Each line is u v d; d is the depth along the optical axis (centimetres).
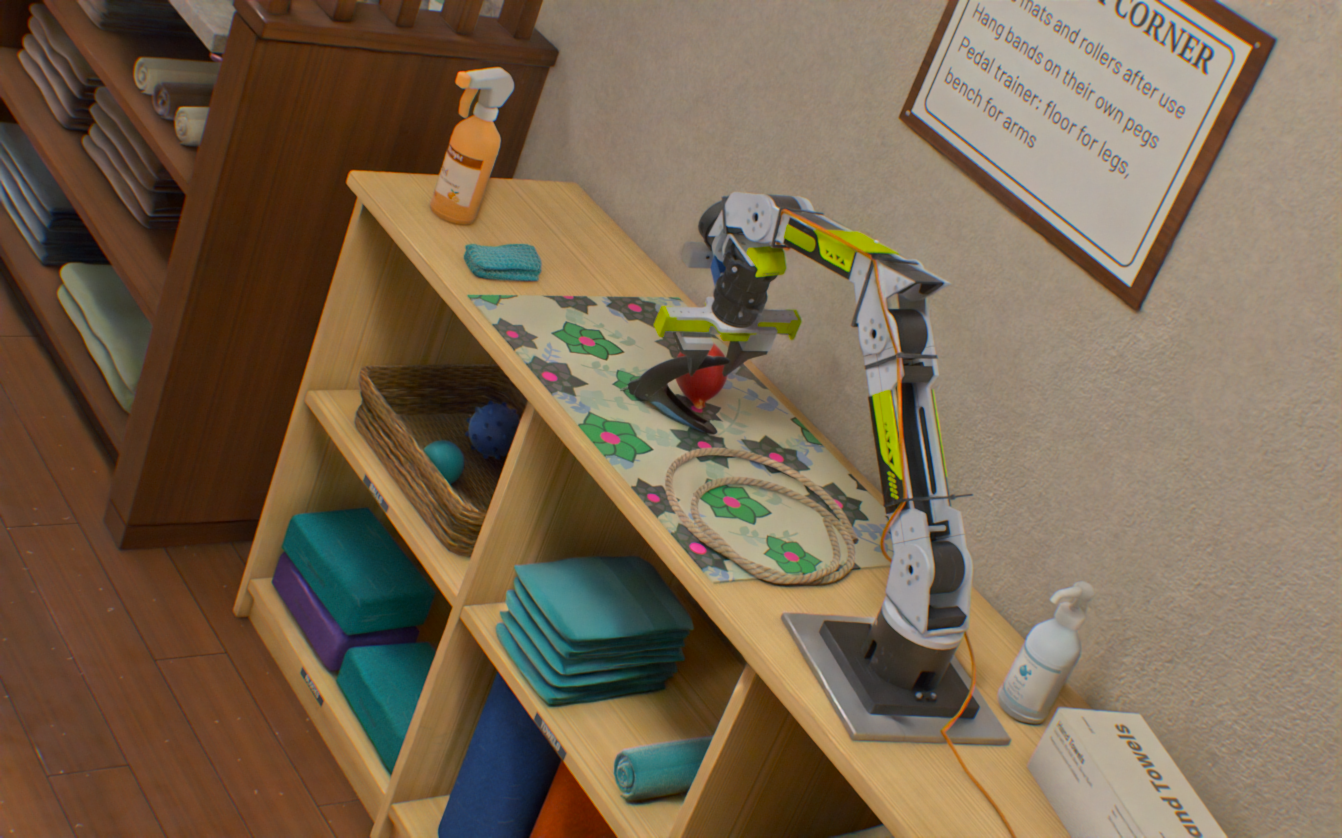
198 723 310.7
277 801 302.3
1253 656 226.1
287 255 322.3
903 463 226.2
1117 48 237.9
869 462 273.1
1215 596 229.9
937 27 260.5
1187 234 231.8
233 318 323.8
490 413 310.3
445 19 318.9
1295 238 220.7
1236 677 227.9
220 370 328.3
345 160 317.7
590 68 320.2
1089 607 244.1
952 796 219.0
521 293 284.3
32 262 387.5
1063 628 231.5
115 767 296.9
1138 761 220.8
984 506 257.0
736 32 292.5
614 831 255.3
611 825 255.8
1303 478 220.6
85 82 376.5
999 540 255.2
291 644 321.1
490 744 283.1
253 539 353.6
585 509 283.2
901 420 226.4
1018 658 235.0
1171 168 232.3
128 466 335.7
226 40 310.4
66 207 383.5
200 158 312.4
